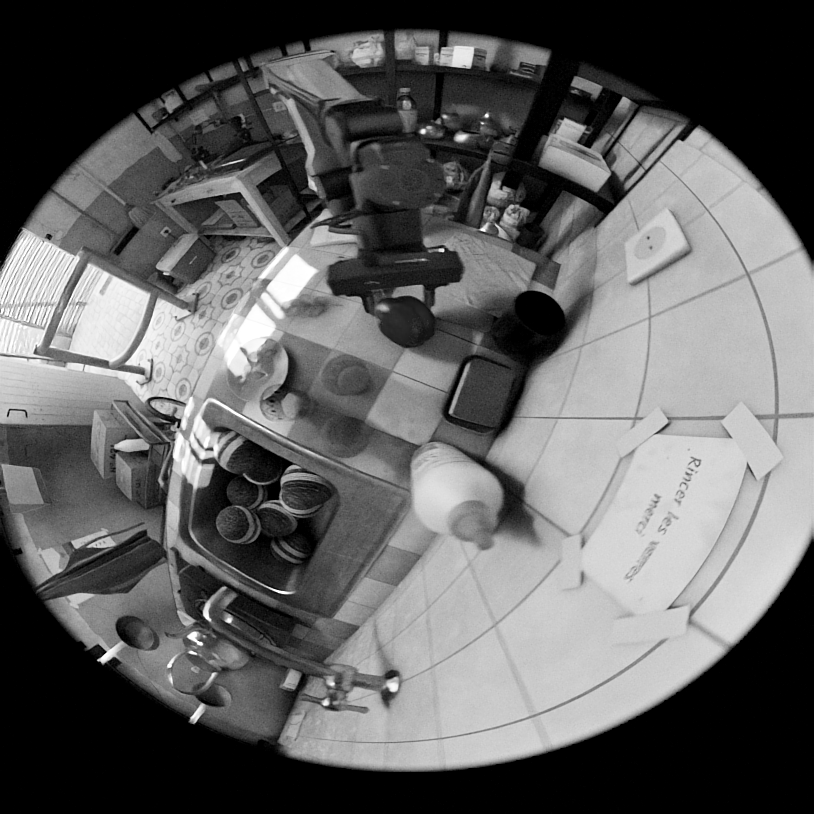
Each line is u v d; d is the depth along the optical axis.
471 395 0.313
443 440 0.355
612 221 0.188
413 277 0.199
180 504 0.340
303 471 0.378
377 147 0.085
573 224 0.383
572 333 0.255
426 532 0.343
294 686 0.190
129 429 0.680
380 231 0.189
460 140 0.365
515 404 0.345
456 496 0.161
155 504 0.706
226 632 0.100
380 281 0.201
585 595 0.072
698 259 0.062
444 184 0.124
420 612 0.205
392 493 0.346
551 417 0.230
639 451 0.100
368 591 0.333
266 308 0.372
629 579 0.055
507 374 0.315
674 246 0.079
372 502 0.345
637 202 0.121
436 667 0.097
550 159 0.160
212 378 0.363
